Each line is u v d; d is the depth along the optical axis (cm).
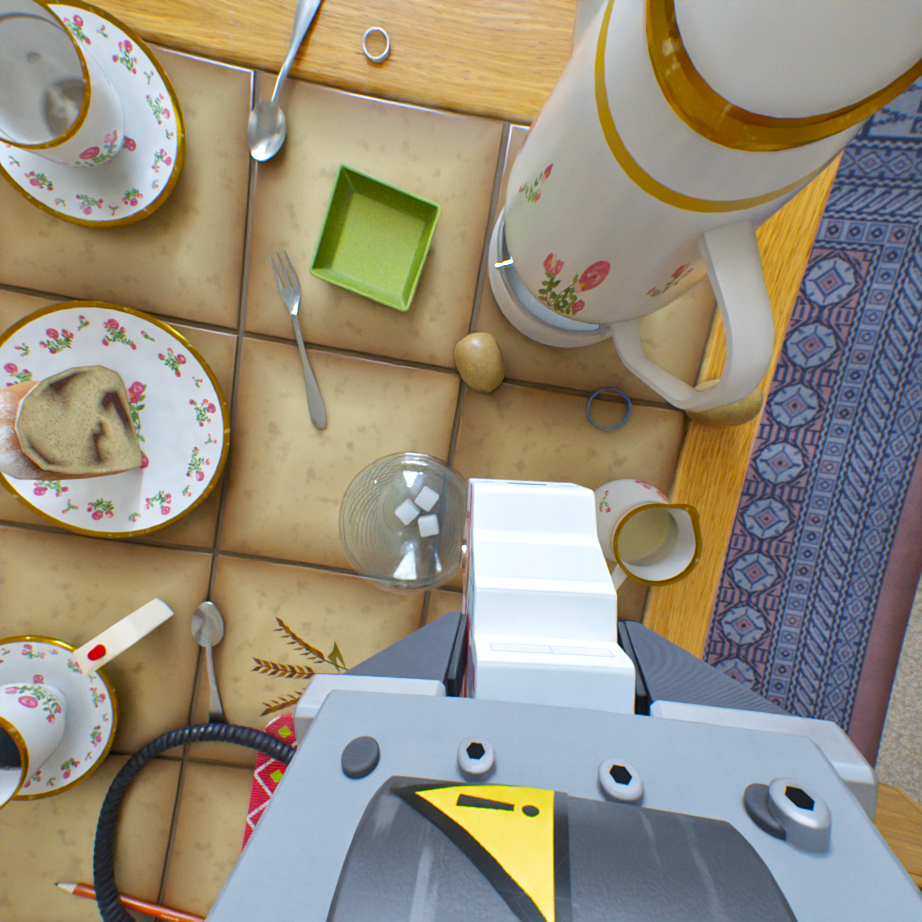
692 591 43.3
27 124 37.3
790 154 14.4
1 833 47.4
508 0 37.8
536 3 37.8
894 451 96.8
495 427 41.8
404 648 12.5
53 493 42.0
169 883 47.8
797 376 95.3
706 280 39.9
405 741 8.0
